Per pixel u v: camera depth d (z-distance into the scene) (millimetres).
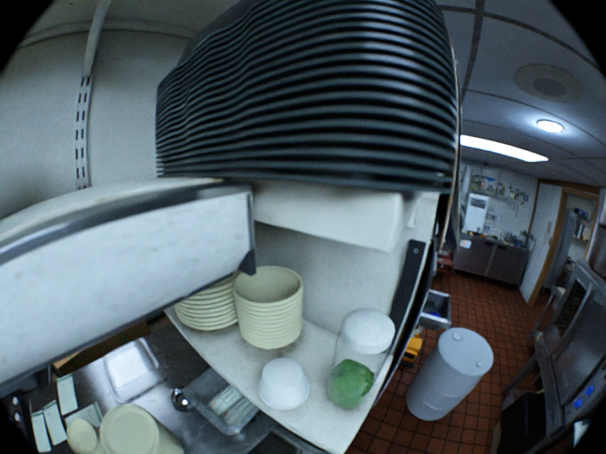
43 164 130
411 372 1585
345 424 205
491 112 728
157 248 55
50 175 148
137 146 277
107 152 232
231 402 408
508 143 1138
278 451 538
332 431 196
